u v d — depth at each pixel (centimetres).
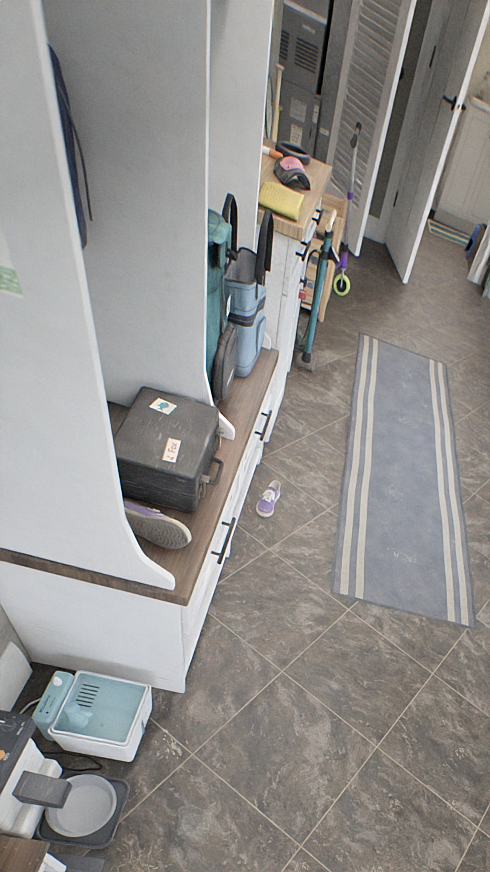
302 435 226.0
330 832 129.7
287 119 441.5
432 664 172.6
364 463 227.6
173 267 101.2
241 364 148.1
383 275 374.2
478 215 501.5
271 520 188.7
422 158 344.1
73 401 67.5
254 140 124.6
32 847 88.4
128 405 127.7
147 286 104.5
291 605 168.4
